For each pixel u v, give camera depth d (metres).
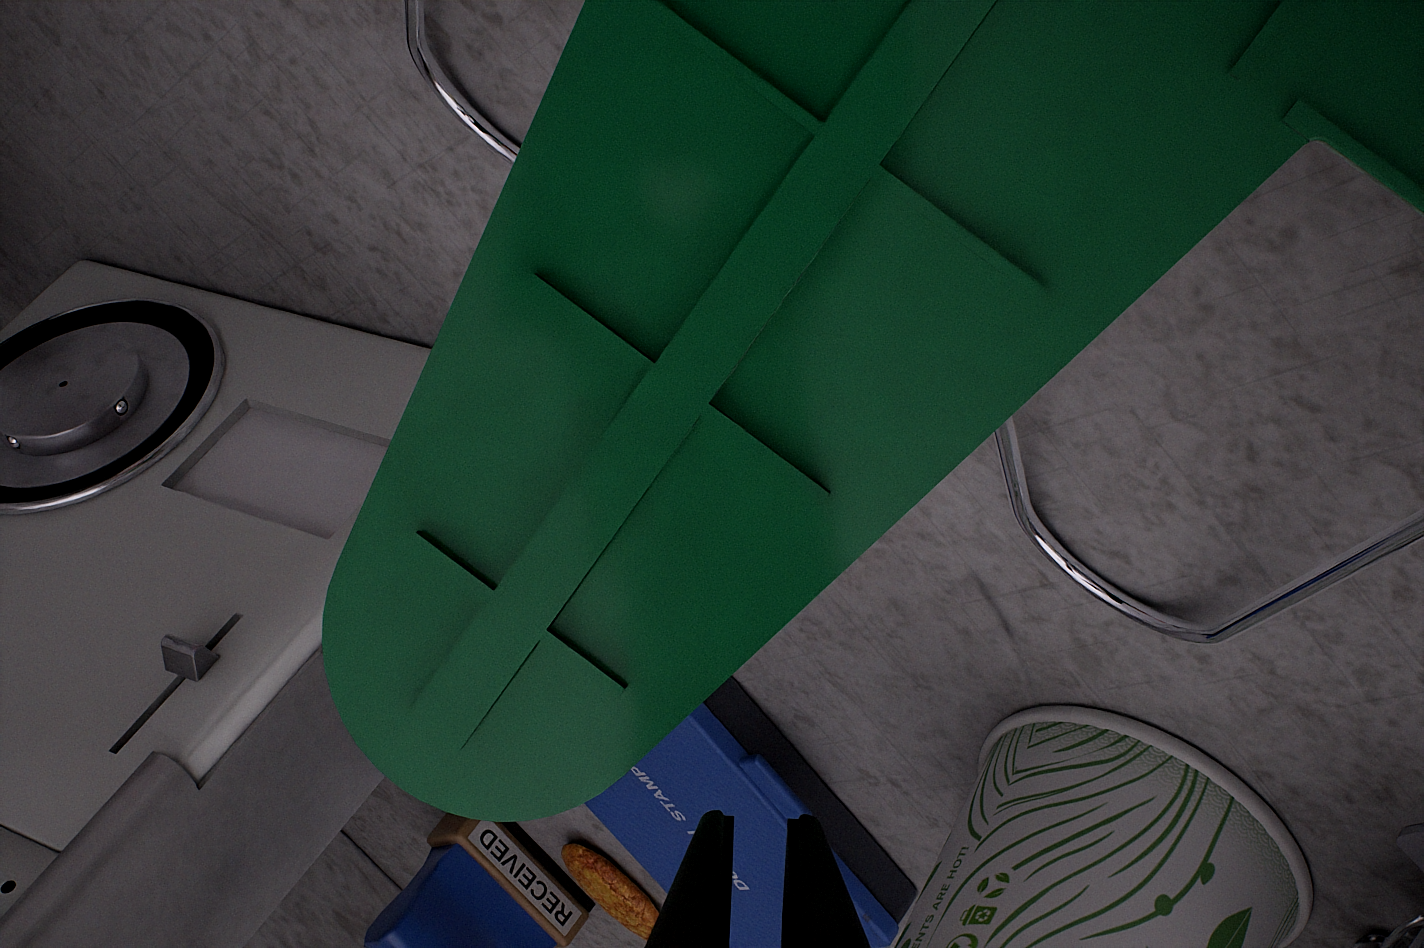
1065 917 0.471
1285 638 0.446
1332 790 0.473
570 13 0.432
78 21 0.527
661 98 0.275
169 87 0.526
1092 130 0.269
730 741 0.570
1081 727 0.497
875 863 0.592
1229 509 0.429
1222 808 0.485
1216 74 0.266
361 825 0.789
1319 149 0.358
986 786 0.507
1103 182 0.269
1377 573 0.419
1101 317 0.271
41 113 0.566
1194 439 0.420
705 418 0.279
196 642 0.488
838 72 0.272
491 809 0.289
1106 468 0.440
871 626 0.524
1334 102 0.265
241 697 0.475
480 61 0.457
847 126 0.270
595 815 0.633
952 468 0.276
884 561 0.502
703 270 0.277
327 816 0.503
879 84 0.269
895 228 0.273
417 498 0.285
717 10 0.273
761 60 0.273
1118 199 0.269
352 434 0.527
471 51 0.456
